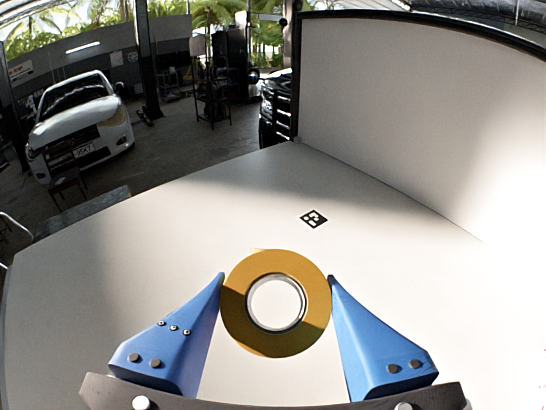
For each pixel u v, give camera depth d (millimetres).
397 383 61
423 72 535
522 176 405
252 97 5293
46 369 260
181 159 2977
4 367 213
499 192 479
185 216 669
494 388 238
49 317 358
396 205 713
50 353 292
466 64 422
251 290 134
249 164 918
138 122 4601
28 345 284
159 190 778
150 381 63
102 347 339
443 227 624
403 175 742
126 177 2645
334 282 135
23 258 479
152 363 66
